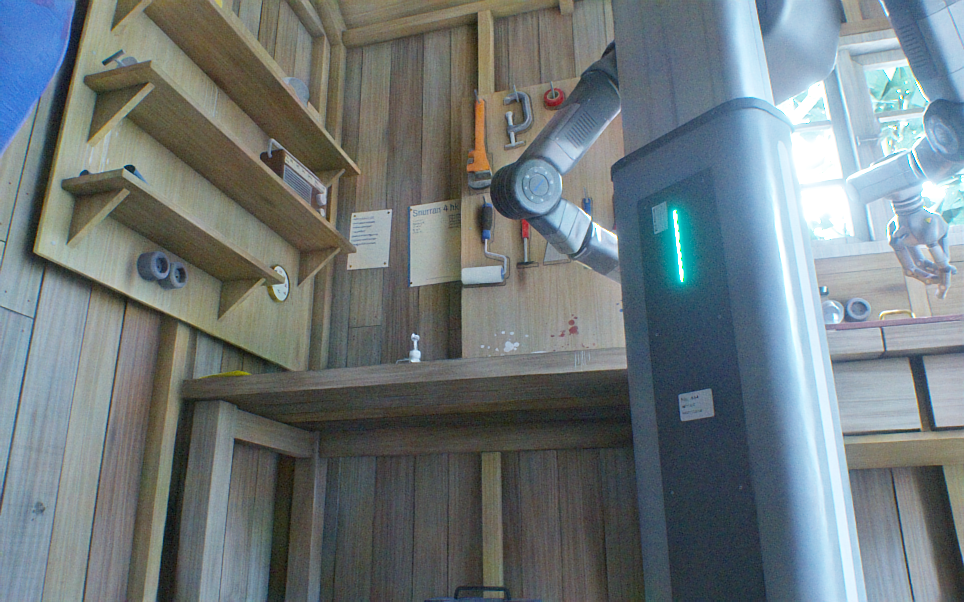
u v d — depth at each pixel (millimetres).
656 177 963
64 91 1495
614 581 1884
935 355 1269
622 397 1640
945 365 1259
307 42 2639
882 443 1286
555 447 1909
